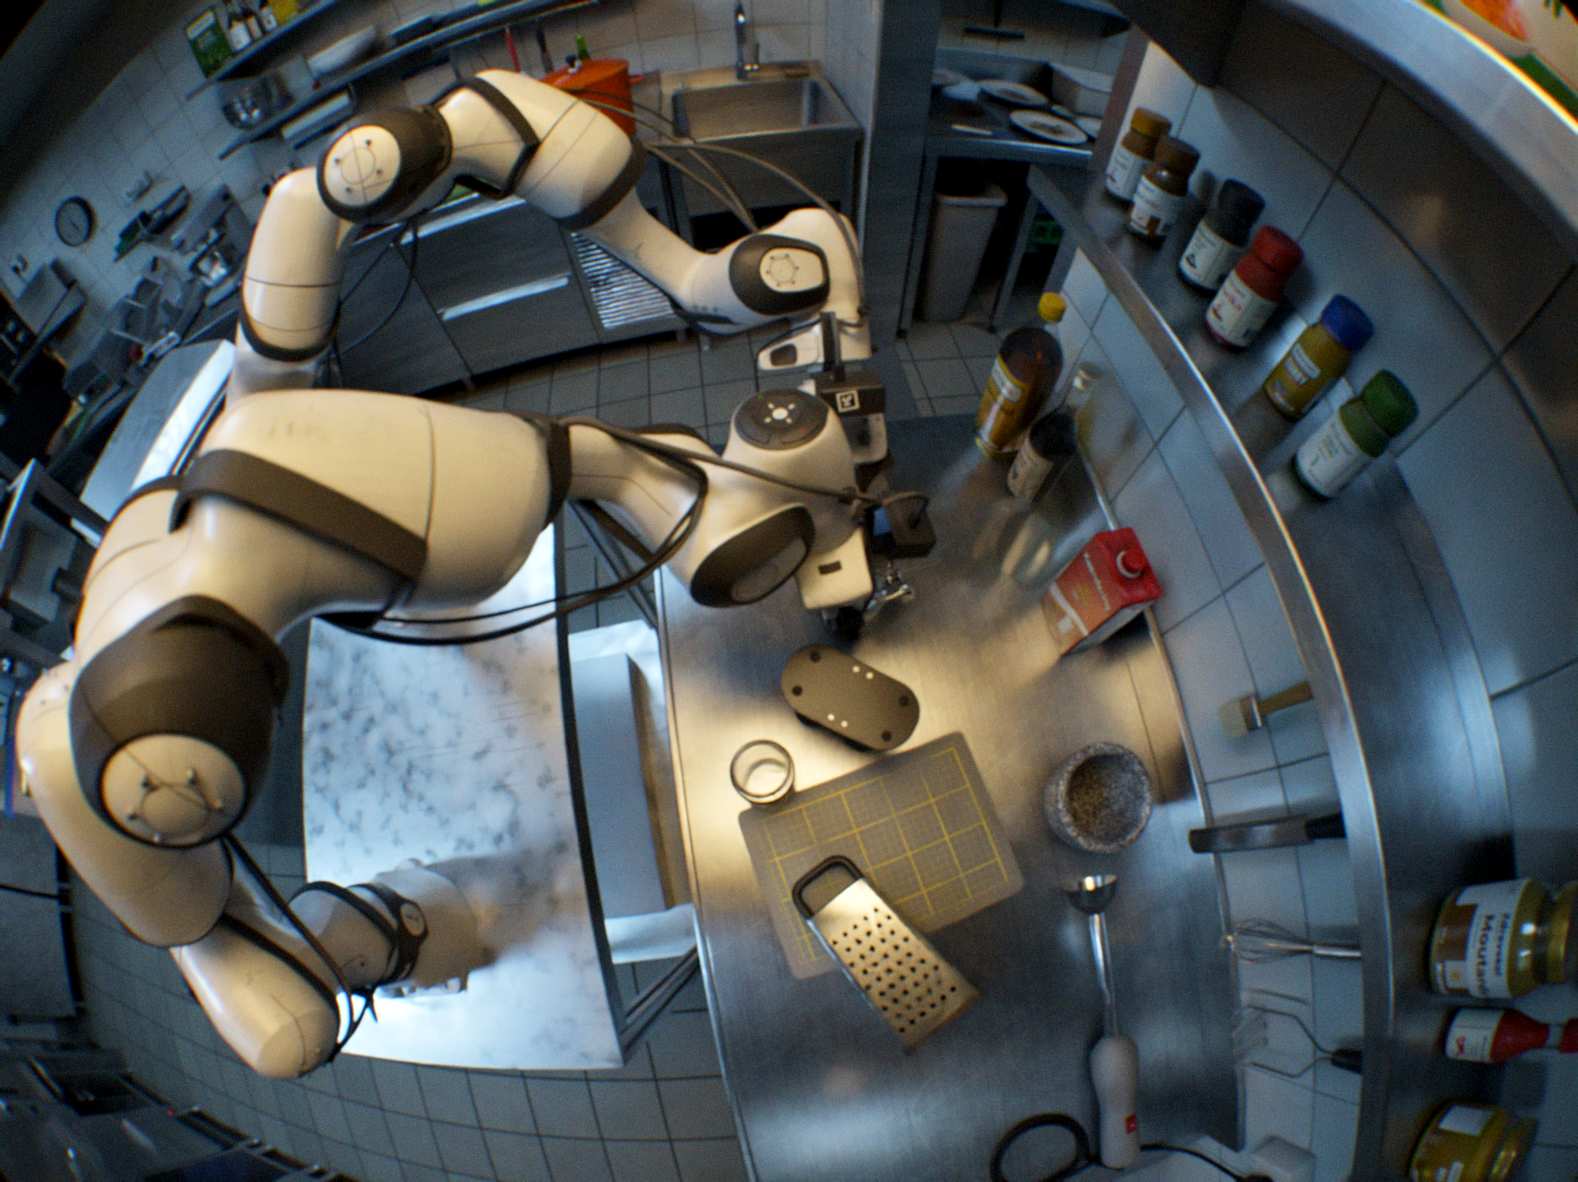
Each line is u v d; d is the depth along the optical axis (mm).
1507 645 201
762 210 2158
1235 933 507
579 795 684
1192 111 357
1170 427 584
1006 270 1892
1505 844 184
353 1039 509
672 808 1392
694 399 2056
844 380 555
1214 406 338
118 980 1052
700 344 2168
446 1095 1169
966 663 745
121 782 106
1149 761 690
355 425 194
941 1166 501
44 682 116
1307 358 287
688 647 757
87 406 1162
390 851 616
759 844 662
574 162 379
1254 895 499
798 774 696
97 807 101
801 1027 581
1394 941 195
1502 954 121
